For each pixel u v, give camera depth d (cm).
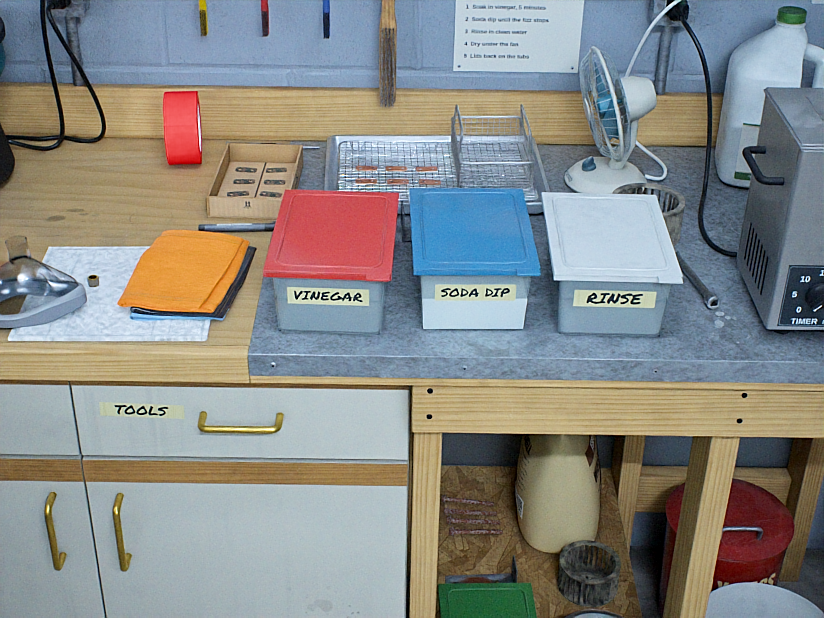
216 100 203.0
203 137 206.5
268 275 151.3
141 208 185.5
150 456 168.9
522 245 157.2
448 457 244.1
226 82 203.7
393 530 174.6
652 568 250.6
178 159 194.7
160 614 183.2
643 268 152.4
